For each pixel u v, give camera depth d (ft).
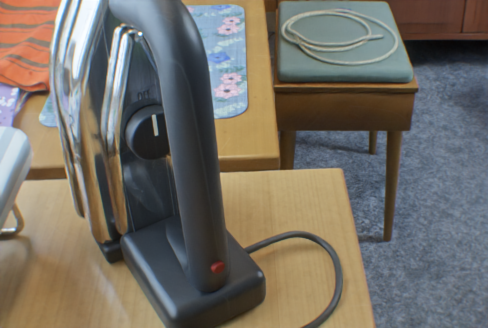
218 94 2.131
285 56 4.301
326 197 1.584
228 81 2.199
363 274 1.371
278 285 1.356
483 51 7.669
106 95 1.200
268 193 1.608
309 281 1.361
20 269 1.422
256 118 2.010
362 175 5.749
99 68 1.161
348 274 1.371
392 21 4.728
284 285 1.356
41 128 2.028
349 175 5.758
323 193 1.598
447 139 6.147
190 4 2.801
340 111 4.274
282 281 1.365
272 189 1.620
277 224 1.513
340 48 4.318
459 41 7.907
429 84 7.028
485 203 5.346
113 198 1.343
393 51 4.274
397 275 4.740
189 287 1.233
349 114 4.284
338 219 1.517
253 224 1.517
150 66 1.173
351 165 5.876
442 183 5.599
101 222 1.366
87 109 1.194
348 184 5.654
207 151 1.018
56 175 1.882
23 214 1.581
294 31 4.511
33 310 1.320
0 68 2.191
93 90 1.179
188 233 1.123
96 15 1.109
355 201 5.463
